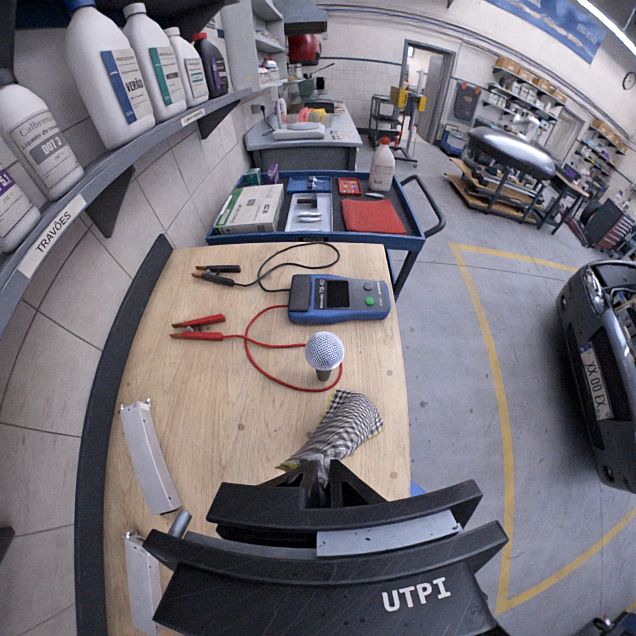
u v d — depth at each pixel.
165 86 0.238
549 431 0.942
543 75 1.398
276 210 0.682
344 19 1.614
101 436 0.287
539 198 1.817
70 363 0.256
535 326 1.391
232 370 0.403
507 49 1.330
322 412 0.364
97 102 0.140
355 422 0.191
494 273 1.687
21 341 0.154
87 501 0.191
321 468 0.094
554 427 0.947
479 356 1.299
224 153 0.847
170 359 0.412
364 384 0.387
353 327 0.447
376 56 2.169
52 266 0.215
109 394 0.337
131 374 0.390
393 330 0.441
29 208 0.100
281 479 0.077
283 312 0.467
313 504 0.066
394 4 1.264
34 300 0.182
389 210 0.729
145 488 0.244
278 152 1.130
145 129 0.242
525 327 1.392
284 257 0.549
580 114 1.580
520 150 1.412
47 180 0.116
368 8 1.396
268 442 0.337
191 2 0.176
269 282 0.509
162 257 0.538
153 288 0.510
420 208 2.159
